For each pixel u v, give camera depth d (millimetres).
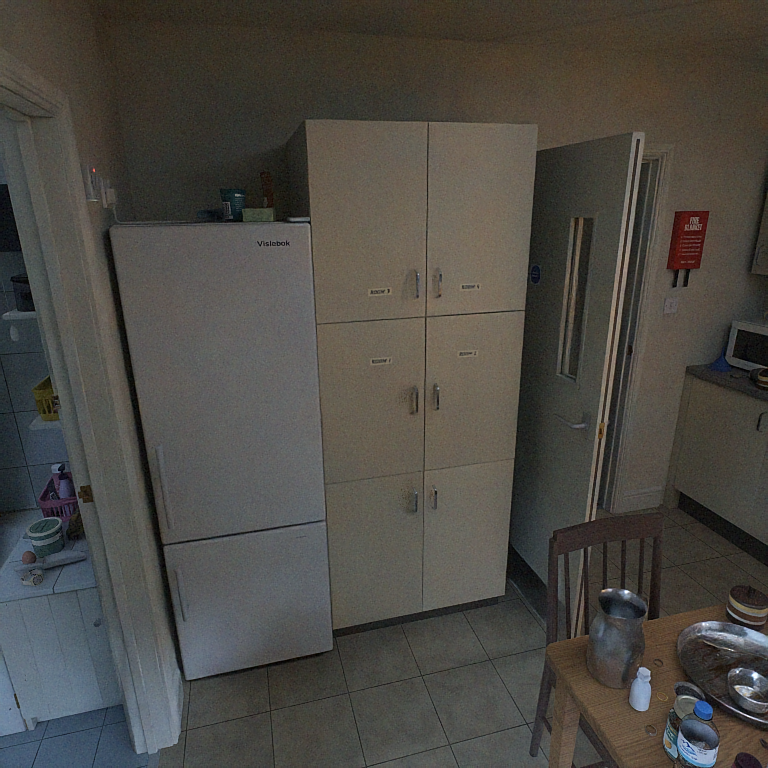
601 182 1734
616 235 1691
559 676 1242
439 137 1737
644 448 3155
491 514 2262
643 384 3008
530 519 2401
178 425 1759
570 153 1872
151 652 1731
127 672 1731
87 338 1397
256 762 1806
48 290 1340
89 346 1404
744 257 2917
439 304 1913
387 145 1704
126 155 2046
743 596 1357
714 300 2955
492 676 2123
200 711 1995
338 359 1881
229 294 1673
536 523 2353
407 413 2015
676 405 3116
